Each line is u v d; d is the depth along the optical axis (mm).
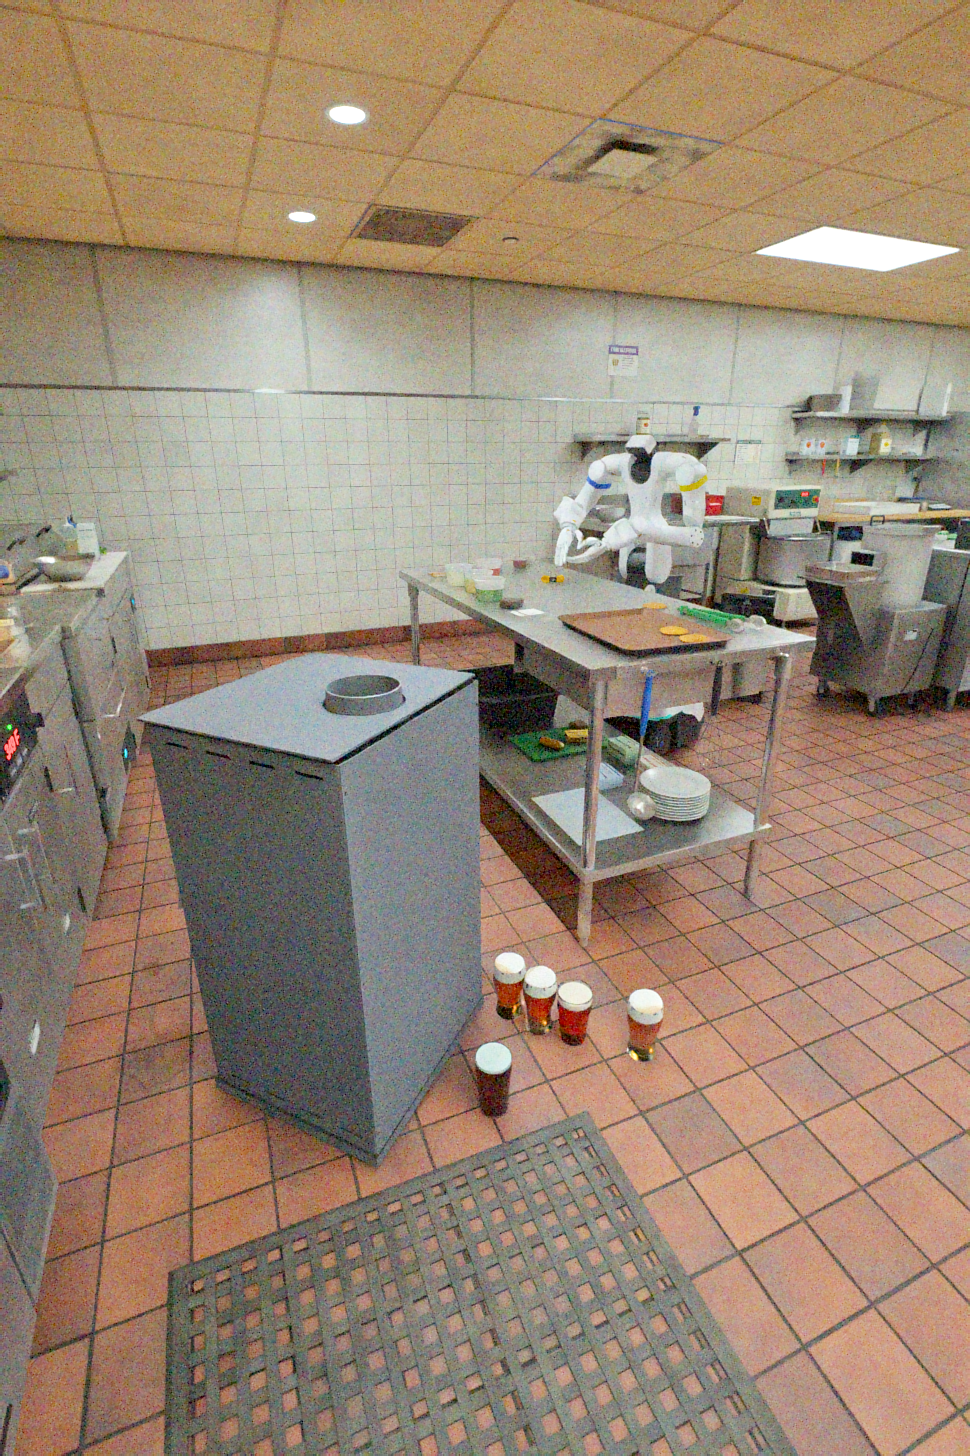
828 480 6668
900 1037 1715
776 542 5700
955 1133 1467
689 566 6385
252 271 4325
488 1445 1000
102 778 2315
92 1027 1765
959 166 2999
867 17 1978
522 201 3409
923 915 2174
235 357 4450
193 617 4891
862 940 2064
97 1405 1047
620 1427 1021
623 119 2585
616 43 2108
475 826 1604
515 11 1953
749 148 2835
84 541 3368
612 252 4258
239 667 4885
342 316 4604
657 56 2177
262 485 4771
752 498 5859
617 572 5091
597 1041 1714
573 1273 1220
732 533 6157
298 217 3583
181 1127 1496
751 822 2187
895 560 3629
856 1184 1366
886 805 2869
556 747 2707
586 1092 1575
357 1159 1426
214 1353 1106
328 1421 1030
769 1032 1736
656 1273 1215
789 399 6180
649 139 2759
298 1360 1097
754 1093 1568
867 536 3730
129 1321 1153
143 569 4666
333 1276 1214
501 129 2659
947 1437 1003
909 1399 1046
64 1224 1302
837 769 3207
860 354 6309
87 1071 1636
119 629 3091
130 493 4485
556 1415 1035
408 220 3660
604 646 1862
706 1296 1184
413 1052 1484
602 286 5093
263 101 2436
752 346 5856
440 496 5274
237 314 4373
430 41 2092
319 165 2969
